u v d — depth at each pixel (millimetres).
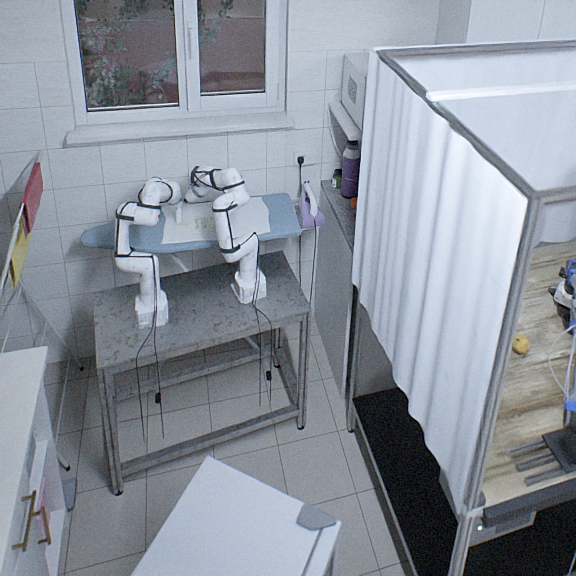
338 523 1607
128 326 2383
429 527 2224
